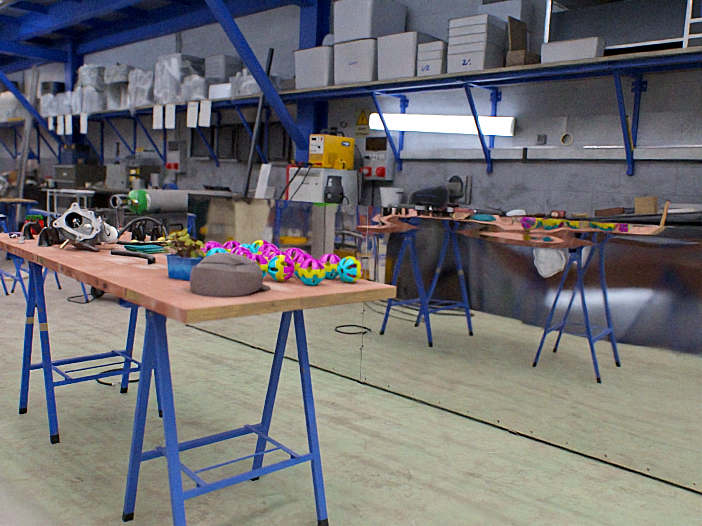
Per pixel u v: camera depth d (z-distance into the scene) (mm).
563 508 2306
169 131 8954
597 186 4839
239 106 7341
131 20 9319
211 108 7722
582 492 2438
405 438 2889
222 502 2240
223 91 7045
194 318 1487
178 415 3046
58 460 2510
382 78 5495
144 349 1888
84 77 9408
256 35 7520
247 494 2305
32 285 2779
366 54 5587
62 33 10156
